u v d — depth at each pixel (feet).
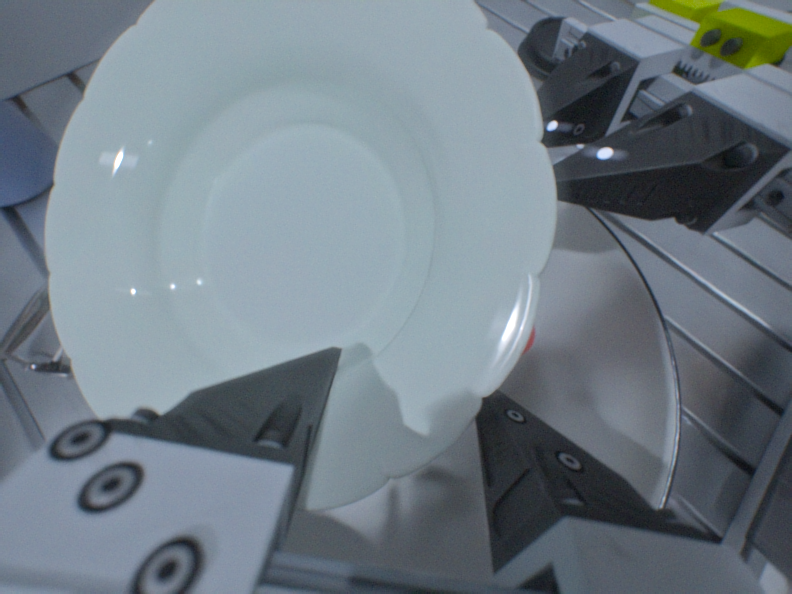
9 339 0.726
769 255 0.973
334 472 0.372
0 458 0.690
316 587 0.185
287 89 0.496
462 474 0.684
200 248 0.567
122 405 0.453
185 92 0.485
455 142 0.370
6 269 0.855
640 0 1.443
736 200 0.356
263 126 0.533
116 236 0.502
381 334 0.457
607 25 0.494
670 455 0.511
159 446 0.183
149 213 0.525
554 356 0.778
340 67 0.440
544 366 0.775
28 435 0.716
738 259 0.963
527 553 0.238
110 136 0.487
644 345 0.625
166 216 0.543
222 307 0.555
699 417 0.783
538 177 0.324
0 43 0.996
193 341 0.518
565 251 0.778
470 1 0.344
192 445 0.194
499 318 0.332
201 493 0.169
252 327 0.540
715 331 0.871
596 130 0.510
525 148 0.328
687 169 0.346
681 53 0.432
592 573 0.185
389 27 0.384
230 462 0.185
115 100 0.479
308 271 0.517
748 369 0.834
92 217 0.493
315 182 0.519
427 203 0.439
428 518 0.640
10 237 0.891
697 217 0.387
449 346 0.354
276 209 0.535
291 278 0.524
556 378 0.757
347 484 0.364
